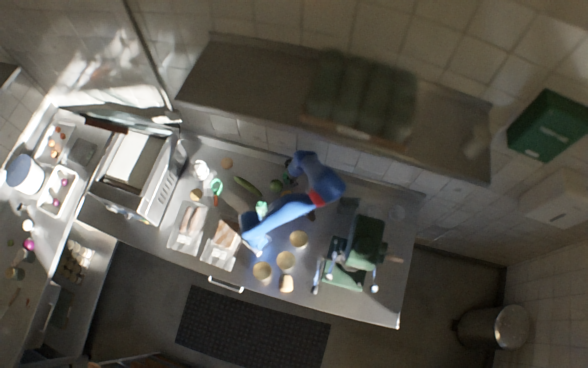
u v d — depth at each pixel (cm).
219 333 217.8
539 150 88.6
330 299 148.7
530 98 81.3
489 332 172.7
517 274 209.4
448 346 214.3
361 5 76.2
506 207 146.1
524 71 73.9
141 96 152.2
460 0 63.7
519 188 126.9
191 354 211.0
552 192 104.2
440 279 235.5
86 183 170.3
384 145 86.4
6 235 154.1
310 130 88.4
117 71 135.2
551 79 71.5
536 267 187.2
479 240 196.2
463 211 165.9
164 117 167.2
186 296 228.0
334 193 102.4
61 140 181.0
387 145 85.9
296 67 97.5
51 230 157.0
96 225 159.6
